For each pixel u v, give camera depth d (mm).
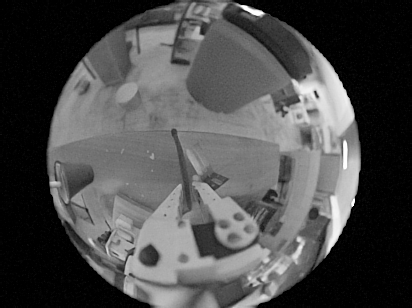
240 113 1291
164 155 149
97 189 91
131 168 127
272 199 226
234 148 201
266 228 136
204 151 175
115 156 113
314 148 2575
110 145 107
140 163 133
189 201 98
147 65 703
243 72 412
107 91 525
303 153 875
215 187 131
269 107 1680
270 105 1711
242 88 577
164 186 150
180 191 90
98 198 89
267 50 161
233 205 50
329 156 407
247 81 481
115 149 112
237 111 1268
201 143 172
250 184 229
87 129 461
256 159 233
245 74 422
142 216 118
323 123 1615
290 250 976
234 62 362
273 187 292
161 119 895
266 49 159
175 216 52
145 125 833
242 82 510
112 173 110
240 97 713
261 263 1140
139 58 602
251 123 1390
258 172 240
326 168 463
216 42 263
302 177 875
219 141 186
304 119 1773
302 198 799
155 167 143
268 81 397
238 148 205
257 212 176
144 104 800
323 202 1153
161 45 673
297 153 992
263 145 245
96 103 471
